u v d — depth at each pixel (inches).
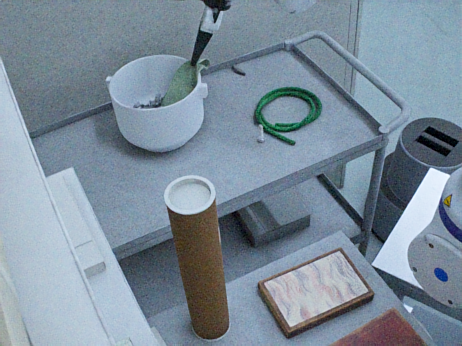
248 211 63.12
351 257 48.00
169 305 57.58
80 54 56.46
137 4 55.83
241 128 54.24
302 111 55.47
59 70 56.47
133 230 46.62
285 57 61.65
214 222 34.31
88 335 9.67
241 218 62.86
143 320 24.94
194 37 61.69
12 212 11.68
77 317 9.92
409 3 132.78
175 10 58.35
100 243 27.95
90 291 10.29
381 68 115.31
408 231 50.59
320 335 43.25
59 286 10.39
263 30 65.45
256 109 54.91
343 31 71.37
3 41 51.46
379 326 41.96
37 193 12.01
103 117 56.44
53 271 10.62
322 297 44.28
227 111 56.01
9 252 10.97
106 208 48.36
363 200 91.86
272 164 50.86
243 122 54.80
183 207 33.28
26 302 10.17
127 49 58.72
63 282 10.44
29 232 11.29
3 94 14.48
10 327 8.33
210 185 33.79
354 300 43.91
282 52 62.31
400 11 130.31
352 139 52.52
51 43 54.10
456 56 117.47
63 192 29.27
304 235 62.72
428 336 42.50
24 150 12.95
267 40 66.70
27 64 54.27
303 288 44.94
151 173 50.87
